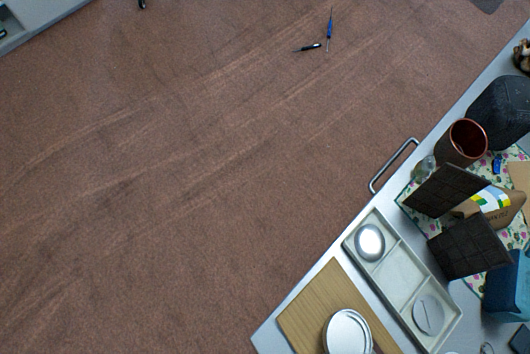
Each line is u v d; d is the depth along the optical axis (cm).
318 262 60.4
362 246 60.2
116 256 145.6
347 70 186.6
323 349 53.9
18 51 183.8
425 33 198.5
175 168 161.6
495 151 69.9
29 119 168.7
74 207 152.9
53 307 137.3
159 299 139.8
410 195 61.2
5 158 160.5
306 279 59.3
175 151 164.9
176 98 176.1
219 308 139.3
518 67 78.4
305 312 55.8
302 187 160.2
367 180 162.7
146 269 144.0
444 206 58.2
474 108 66.8
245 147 167.0
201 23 195.5
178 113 172.9
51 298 138.5
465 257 53.0
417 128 174.4
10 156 161.0
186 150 165.3
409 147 170.1
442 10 205.9
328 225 153.8
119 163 161.6
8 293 138.7
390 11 204.1
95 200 154.4
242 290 142.2
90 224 150.3
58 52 184.4
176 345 133.7
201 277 143.6
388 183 66.6
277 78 183.0
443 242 56.9
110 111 171.9
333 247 61.5
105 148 164.2
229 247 148.7
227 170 162.1
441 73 188.1
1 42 174.7
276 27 196.3
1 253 144.4
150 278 142.7
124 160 162.2
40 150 162.7
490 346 56.1
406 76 186.5
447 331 55.5
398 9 204.9
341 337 50.8
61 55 183.8
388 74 186.6
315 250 149.4
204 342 134.5
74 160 161.4
